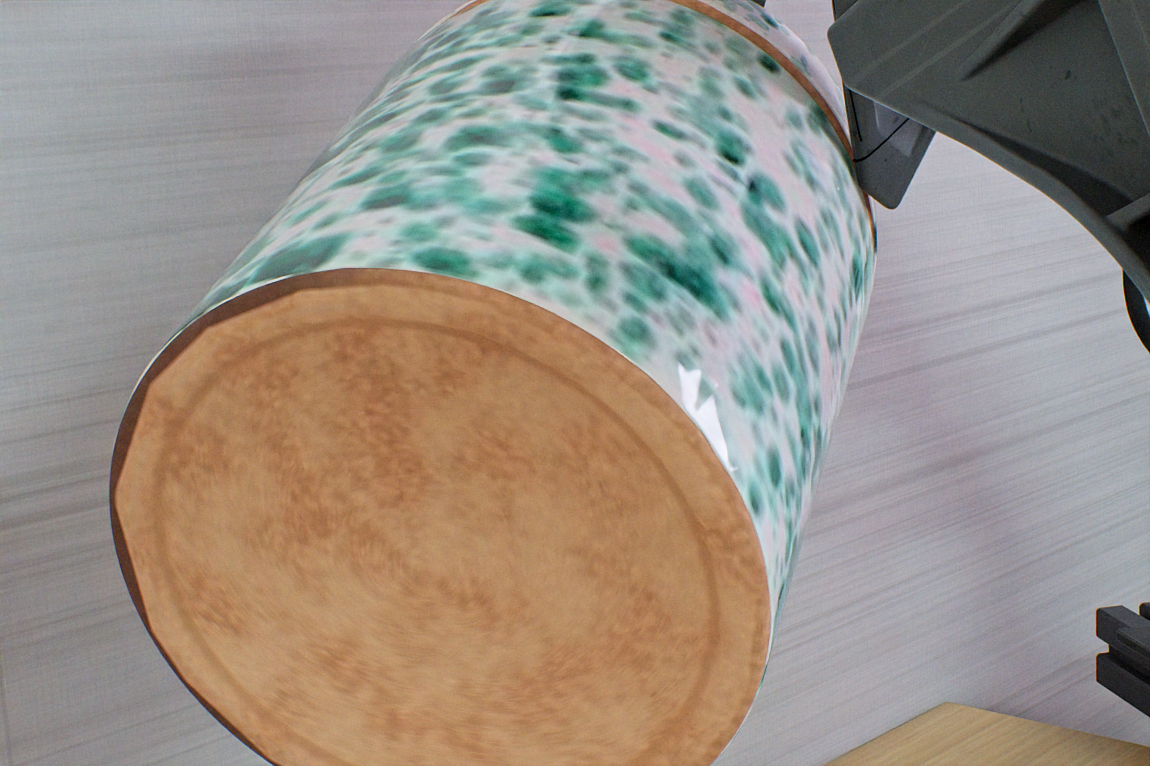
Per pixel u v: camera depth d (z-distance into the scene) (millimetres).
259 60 639
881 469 932
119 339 608
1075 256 1057
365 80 673
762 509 334
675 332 332
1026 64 325
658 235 350
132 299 610
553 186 349
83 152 593
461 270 320
